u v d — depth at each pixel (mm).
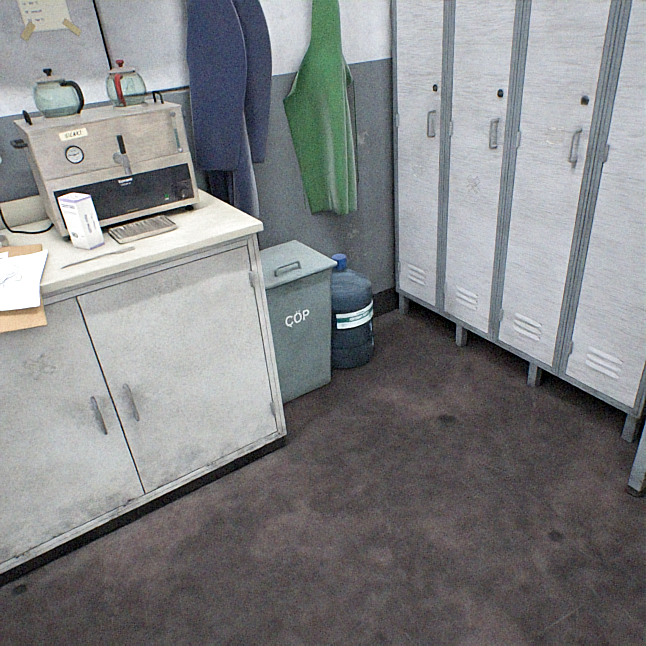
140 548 1684
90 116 1518
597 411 2053
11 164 1667
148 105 1622
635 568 1493
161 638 1432
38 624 1495
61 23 1596
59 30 1602
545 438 1952
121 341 1499
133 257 1412
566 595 1443
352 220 2472
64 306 1378
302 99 2094
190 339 1616
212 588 1546
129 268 1409
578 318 1893
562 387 2192
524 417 2057
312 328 2148
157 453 1712
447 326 2671
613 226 1670
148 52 1752
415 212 2436
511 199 1962
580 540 1583
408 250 2573
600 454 1865
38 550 1613
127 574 1608
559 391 2172
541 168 1815
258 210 2080
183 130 1601
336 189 2189
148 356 1562
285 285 1979
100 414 1509
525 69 1742
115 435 1605
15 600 1564
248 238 1590
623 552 1538
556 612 1406
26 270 1375
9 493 1494
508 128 1870
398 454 1943
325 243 2439
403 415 2124
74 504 1620
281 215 2258
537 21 1654
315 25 1954
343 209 2211
